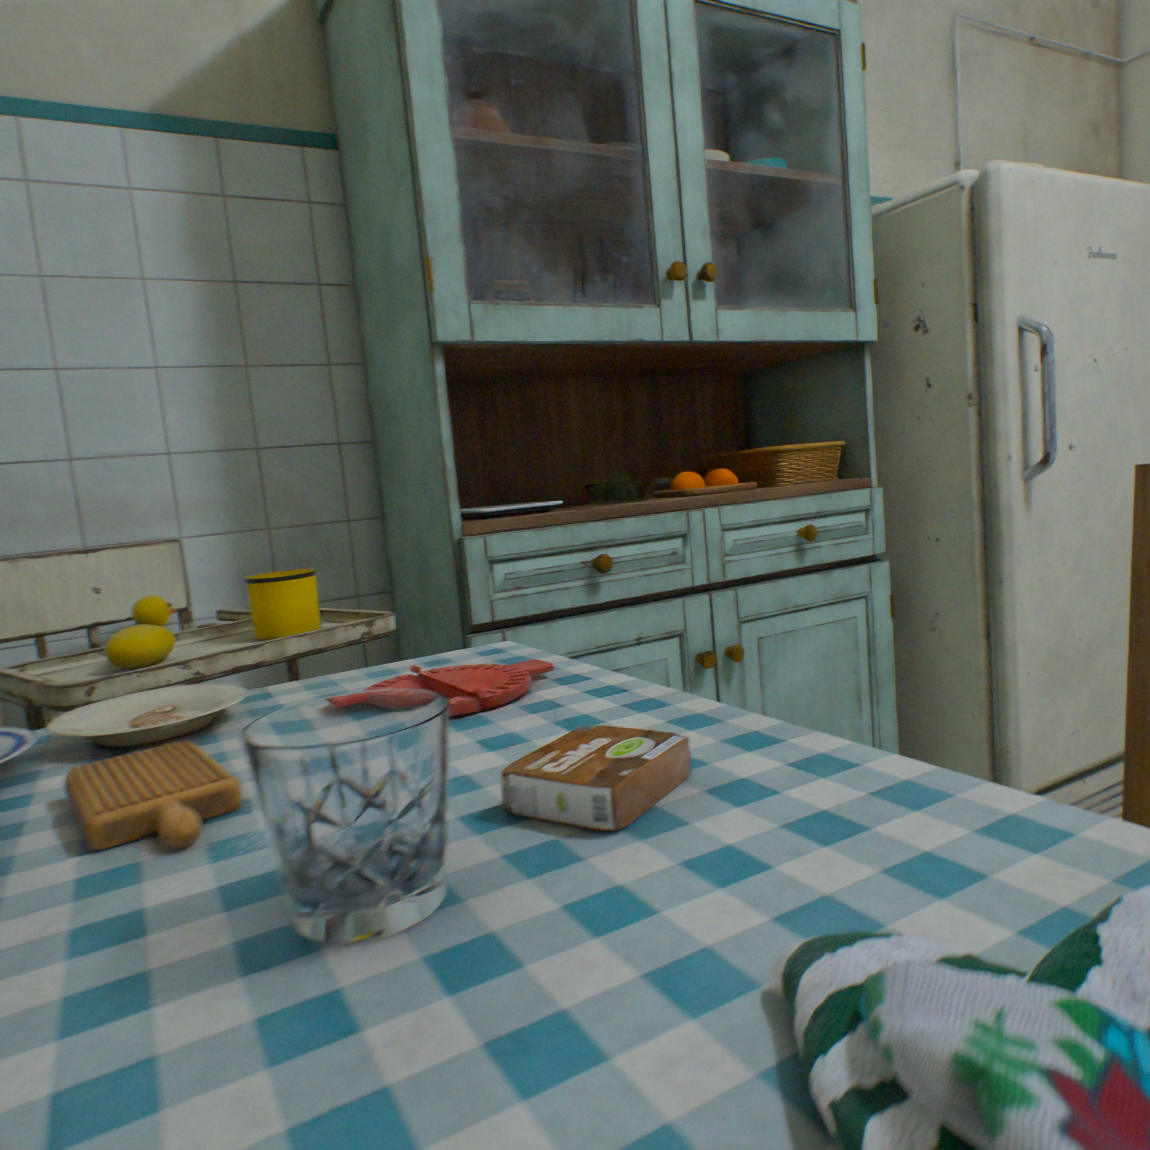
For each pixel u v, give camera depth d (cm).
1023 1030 19.8
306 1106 24.3
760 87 189.3
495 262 173.1
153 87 143.5
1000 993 20.8
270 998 29.8
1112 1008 20.6
